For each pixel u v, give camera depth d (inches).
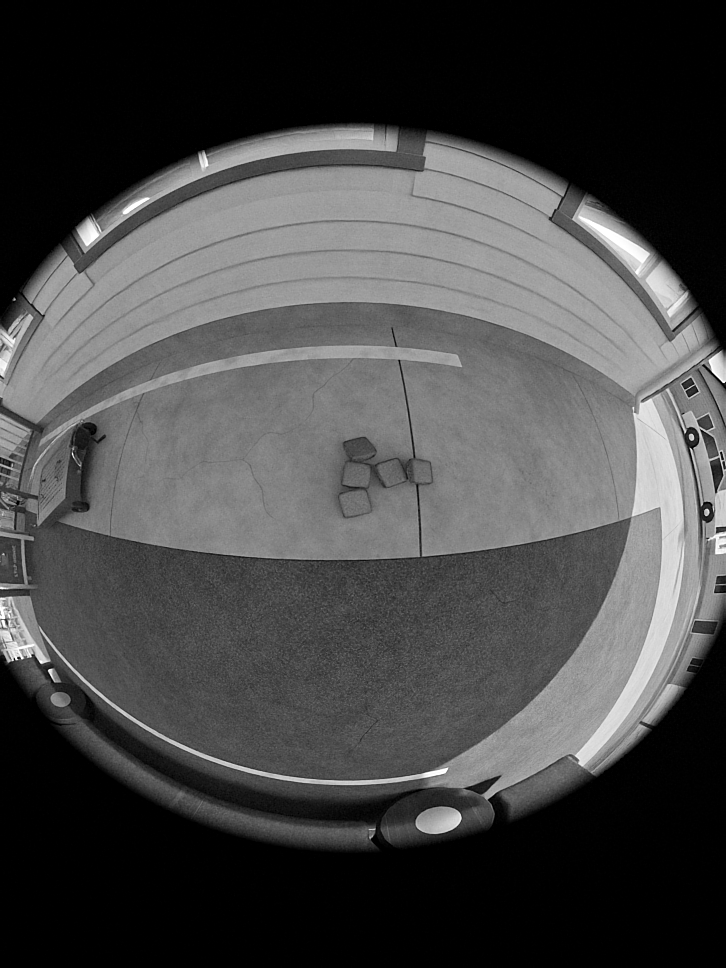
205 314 26.96
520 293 20.98
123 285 10.81
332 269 22.35
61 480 20.25
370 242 16.87
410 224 12.62
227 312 28.11
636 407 31.56
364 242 16.90
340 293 27.81
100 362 25.41
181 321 26.46
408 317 33.42
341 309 31.86
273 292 25.98
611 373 29.74
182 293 19.94
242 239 13.28
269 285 24.29
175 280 16.34
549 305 20.73
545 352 34.27
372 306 31.12
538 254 10.67
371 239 16.28
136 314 19.22
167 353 33.91
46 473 20.40
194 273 16.66
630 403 37.26
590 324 19.33
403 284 25.43
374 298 28.97
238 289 23.36
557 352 32.65
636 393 29.73
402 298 28.58
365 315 33.49
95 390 33.81
